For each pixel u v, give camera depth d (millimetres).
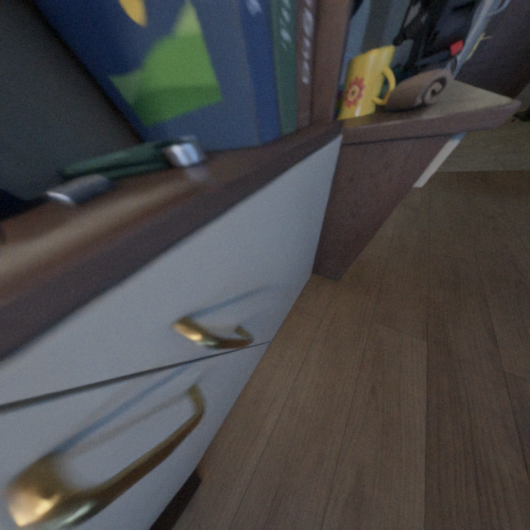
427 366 500
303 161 158
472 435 392
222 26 100
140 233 62
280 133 176
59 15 140
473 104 201
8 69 152
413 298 662
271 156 112
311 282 815
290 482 391
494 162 1388
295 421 465
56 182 203
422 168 254
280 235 193
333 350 578
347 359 551
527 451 363
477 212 968
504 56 2083
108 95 194
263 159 109
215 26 101
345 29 148
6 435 55
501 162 1365
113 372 80
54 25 150
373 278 766
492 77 2238
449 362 498
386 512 342
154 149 143
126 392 93
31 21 152
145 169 156
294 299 626
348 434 429
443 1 247
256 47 111
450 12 249
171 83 146
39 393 58
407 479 365
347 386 500
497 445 376
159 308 87
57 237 67
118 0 112
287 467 408
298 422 463
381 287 724
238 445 451
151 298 80
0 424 52
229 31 101
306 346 604
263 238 157
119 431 102
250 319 240
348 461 398
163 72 141
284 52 132
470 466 363
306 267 515
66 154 200
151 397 115
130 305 72
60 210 109
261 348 457
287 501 373
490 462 362
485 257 739
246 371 412
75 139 201
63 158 200
